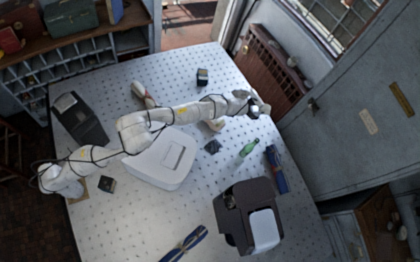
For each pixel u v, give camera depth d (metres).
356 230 0.887
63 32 1.165
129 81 1.273
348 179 0.844
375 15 0.698
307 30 1.217
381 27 0.468
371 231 0.815
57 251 1.553
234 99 0.746
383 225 0.824
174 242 0.934
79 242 0.915
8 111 1.963
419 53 0.364
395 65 0.473
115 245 0.919
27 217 1.643
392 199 0.882
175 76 1.298
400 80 0.472
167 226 0.961
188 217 0.980
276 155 1.048
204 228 0.911
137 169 0.866
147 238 0.937
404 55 0.424
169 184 0.855
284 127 1.257
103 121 1.161
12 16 0.970
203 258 0.907
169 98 1.231
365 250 0.823
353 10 2.065
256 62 1.760
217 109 0.666
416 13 0.317
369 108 0.645
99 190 1.015
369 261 0.792
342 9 2.260
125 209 0.985
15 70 1.254
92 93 1.233
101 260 0.889
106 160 0.591
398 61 0.455
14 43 1.078
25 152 1.876
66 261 1.527
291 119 1.169
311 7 2.766
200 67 1.337
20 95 1.513
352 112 0.738
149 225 0.961
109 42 1.390
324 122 0.922
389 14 0.414
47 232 1.608
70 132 0.799
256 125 1.183
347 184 0.854
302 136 1.116
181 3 2.876
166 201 1.006
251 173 1.071
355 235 0.895
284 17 1.367
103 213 0.985
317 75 1.296
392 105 0.535
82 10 1.075
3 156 1.850
